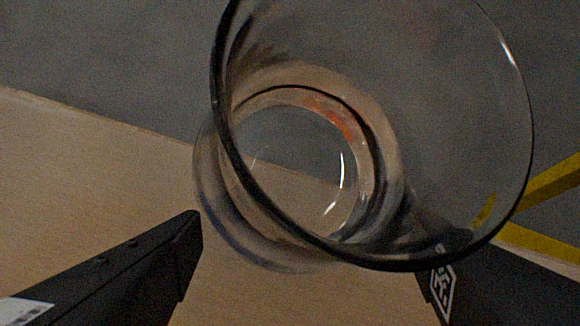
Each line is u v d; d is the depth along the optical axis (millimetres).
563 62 1320
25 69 1314
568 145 1205
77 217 242
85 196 247
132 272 86
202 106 1259
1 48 1347
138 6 1416
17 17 1398
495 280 79
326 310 222
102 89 1284
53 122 267
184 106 1259
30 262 232
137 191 249
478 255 90
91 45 1351
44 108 272
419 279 112
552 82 1290
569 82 1290
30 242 237
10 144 261
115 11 1407
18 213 243
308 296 225
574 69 1309
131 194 248
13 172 254
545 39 1356
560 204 1134
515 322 66
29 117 269
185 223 118
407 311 222
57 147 260
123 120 1241
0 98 275
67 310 70
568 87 1283
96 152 259
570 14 1398
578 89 1280
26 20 1393
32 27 1381
